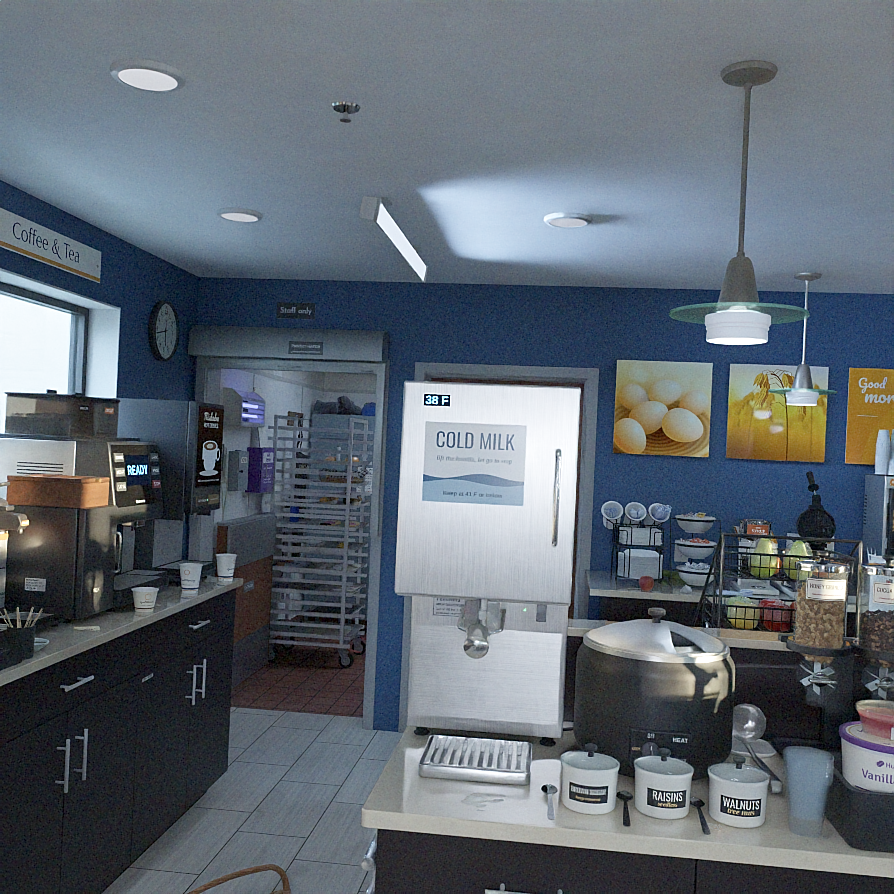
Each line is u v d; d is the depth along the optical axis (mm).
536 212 3551
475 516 1761
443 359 5163
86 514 3010
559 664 1971
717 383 4986
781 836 1564
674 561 5007
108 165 3187
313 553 7074
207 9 1990
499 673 1986
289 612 6631
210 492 4050
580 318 5075
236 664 5899
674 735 1732
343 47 2150
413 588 1774
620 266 4492
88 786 2894
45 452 3267
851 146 2659
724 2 1857
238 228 4053
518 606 1983
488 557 1757
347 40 2111
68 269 3894
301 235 4134
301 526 6624
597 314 5064
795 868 1534
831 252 3993
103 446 3242
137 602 3272
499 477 1755
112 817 3066
